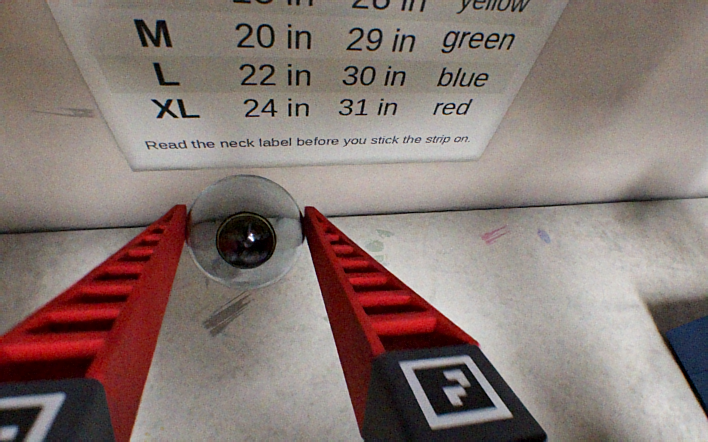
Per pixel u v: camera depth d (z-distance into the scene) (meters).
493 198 0.408
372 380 0.077
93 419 0.060
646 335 0.361
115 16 0.196
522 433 0.062
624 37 0.261
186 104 0.246
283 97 0.255
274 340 0.305
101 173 0.286
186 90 0.238
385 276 0.109
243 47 0.222
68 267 0.309
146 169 0.290
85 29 0.198
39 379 0.073
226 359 0.292
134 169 0.287
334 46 0.231
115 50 0.210
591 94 0.302
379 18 0.221
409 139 0.308
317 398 0.288
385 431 0.069
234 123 0.265
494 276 0.369
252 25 0.212
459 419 0.063
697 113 0.345
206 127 0.264
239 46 0.221
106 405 0.065
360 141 0.301
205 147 0.280
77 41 0.203
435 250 0.374
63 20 0.193
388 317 0.089
